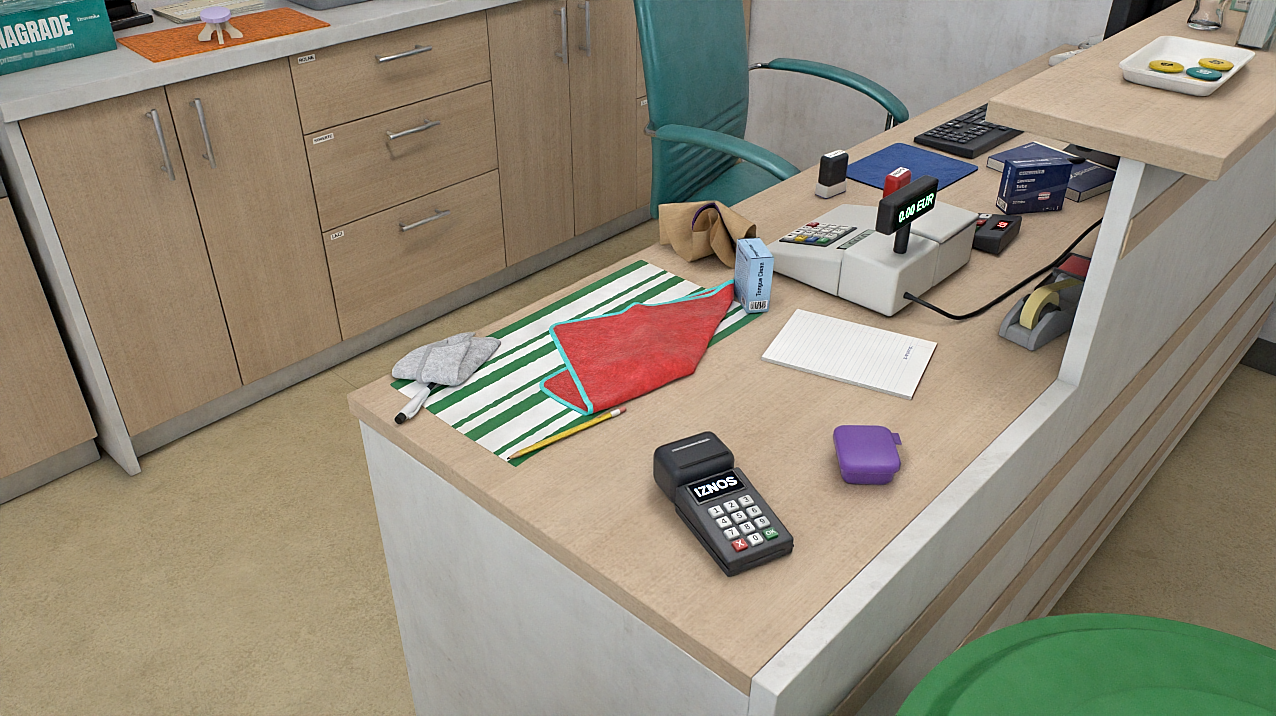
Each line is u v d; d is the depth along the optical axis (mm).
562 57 2772
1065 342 1416
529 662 1248
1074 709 896
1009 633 1016
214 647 1893
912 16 2989
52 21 1973
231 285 2313
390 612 1969
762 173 2647
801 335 1416
